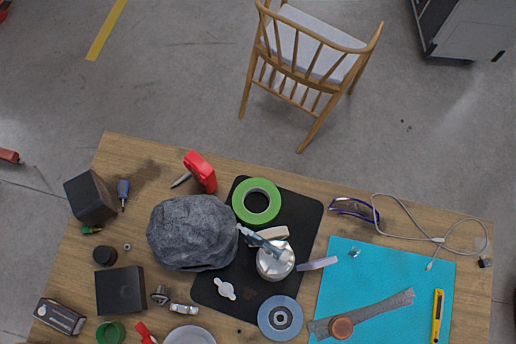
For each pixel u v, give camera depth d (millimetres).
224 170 1094
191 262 878
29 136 2060
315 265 856
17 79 2202
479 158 2074
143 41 2312
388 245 1025
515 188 2012
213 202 849
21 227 1869
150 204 1053
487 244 1029
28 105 2135
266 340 931
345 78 1696
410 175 2025
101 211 953
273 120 2123
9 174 1974
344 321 927
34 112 2118
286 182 1085
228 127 2101
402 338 932
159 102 2151
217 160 1104
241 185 1035
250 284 978
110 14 2396
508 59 2352
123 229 1025
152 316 945
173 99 2160
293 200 1063
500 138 2127
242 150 2054
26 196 1931
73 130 2078
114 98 2157
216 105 2150
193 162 905
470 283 989
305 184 1084
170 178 1082
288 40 1764
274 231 919
